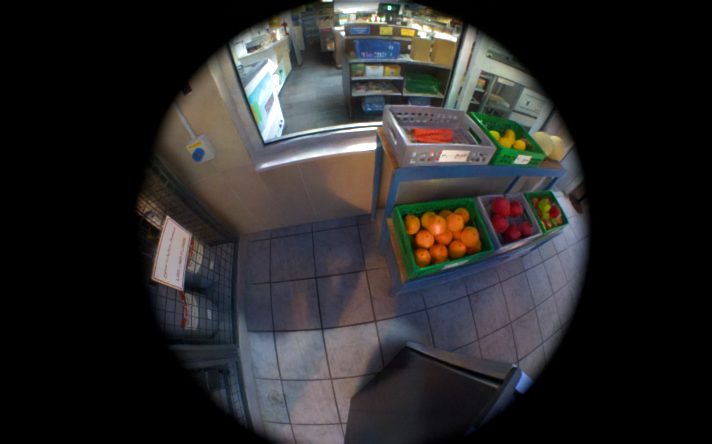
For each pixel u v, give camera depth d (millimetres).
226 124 537
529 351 824
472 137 626
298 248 1206
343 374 859
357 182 1022
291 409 728
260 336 934
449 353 455
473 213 735
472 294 1062
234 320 842
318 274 1130
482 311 1003
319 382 829
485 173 629
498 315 980
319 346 932
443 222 647
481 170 610
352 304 1053
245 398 638
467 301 1041
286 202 1050
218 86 404
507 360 824
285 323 984
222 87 429
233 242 1087
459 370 370
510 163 593
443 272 691
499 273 1115
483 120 667
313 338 953
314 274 1130
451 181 1137
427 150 512
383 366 884
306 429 668
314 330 977
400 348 930
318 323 996
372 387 709
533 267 1121
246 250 1175
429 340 945
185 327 563
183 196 624
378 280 1118
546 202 711
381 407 460
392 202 723
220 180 768
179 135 475
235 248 1045
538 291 1026
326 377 846
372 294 1079
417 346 750
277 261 1161
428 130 624
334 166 889
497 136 638
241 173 776
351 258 1180
